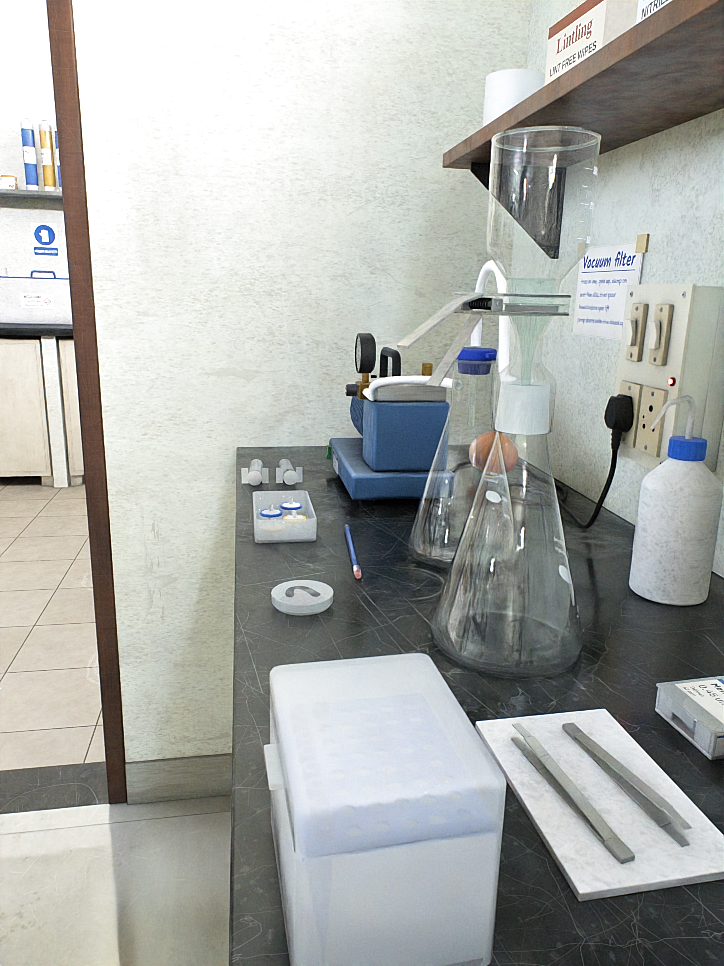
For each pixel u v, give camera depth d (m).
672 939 0.343
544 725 0.499
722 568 0.798
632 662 0.601
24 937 1.222
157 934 1.233
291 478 1.117
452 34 1.273
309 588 0.702
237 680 0.558
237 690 0.544
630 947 0.338
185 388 1.347
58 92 1.189
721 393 0.781
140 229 1.265
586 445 1.105
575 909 0.358
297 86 1.251
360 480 0.996
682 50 0.604
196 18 1.200
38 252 4.083
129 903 1.293
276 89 1.247
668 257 0.887
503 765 0.456
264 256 1.312
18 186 3.985
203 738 1.538
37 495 3.768
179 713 1.513
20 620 2.364
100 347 1.303
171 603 1.449
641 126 0.870
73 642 2.226
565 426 1.175
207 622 1.473
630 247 0.964
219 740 1.545
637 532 0.734
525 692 0.551
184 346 1.328
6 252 4.057
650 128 0.879
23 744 1.729
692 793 0.444
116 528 1.391
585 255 1.088
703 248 0.821
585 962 0.330
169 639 1.468
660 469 0.713
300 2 1.220
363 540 0.880
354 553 0.815
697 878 0.375
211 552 1.436
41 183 4.001
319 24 1.233
